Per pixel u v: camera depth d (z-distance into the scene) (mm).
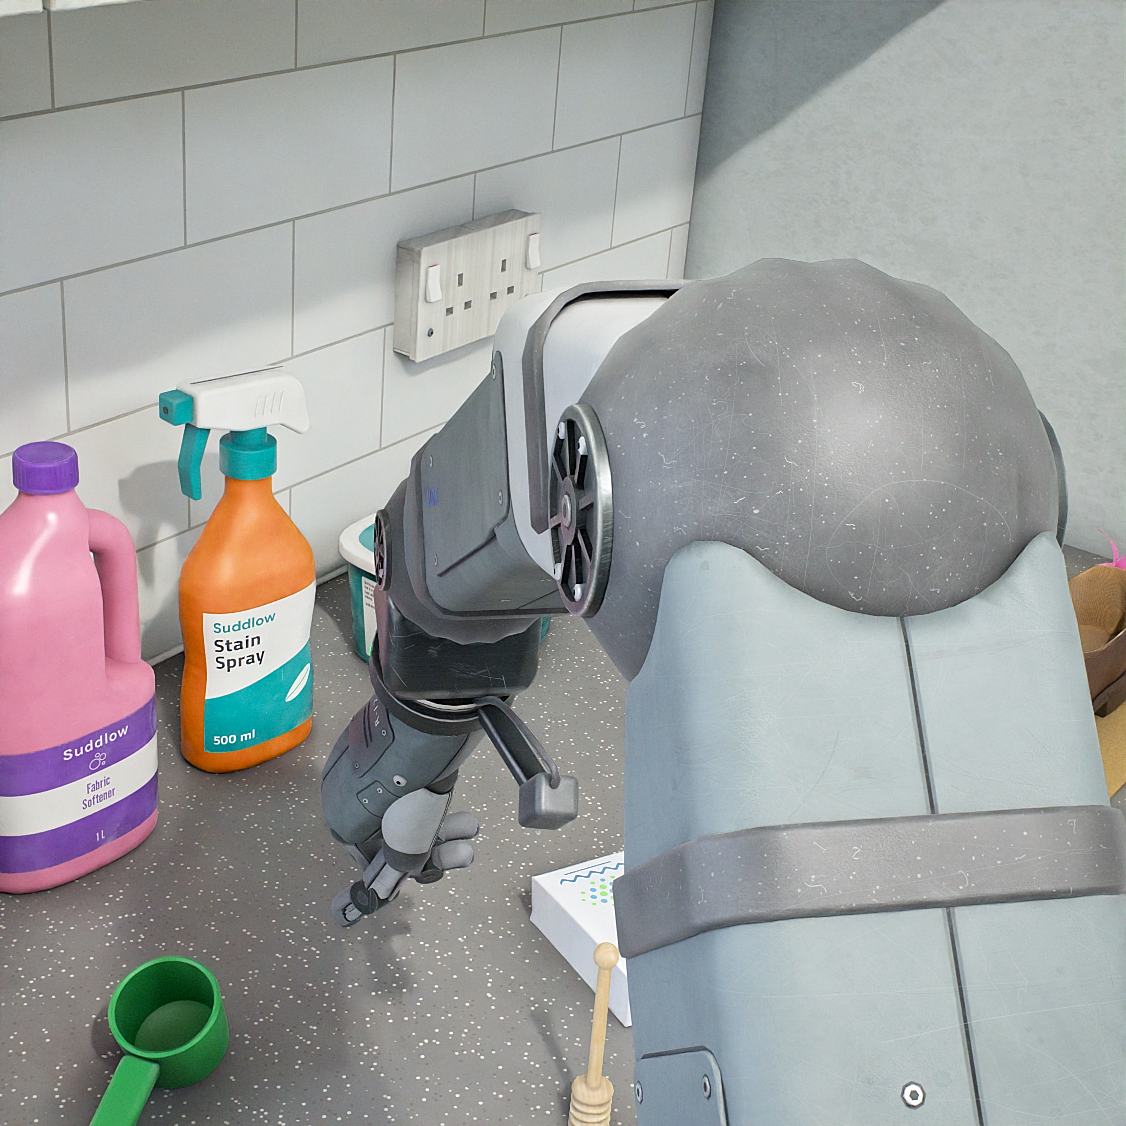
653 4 1507
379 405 1376
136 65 1076
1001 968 303
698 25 1575
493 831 1110
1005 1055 299
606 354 379
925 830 305
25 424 1095
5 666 949
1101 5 1396
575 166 1489
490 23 1338
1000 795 312
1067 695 321
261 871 1056
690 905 308
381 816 816
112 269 1112
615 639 347
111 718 1006
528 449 439
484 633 695
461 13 1307
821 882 298
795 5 1543
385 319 1348
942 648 318
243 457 1066
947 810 309
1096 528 1537
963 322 340
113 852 1045
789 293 334
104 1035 924
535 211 1463
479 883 1062
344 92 1232
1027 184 1475
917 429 319
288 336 1265
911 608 322
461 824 893
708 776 309
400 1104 897
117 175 1091
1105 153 1430
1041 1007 302
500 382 469
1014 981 303
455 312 1373
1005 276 1511
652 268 1644
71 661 969
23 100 1018
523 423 449
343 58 1220
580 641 1334
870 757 309
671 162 1612
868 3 1505
